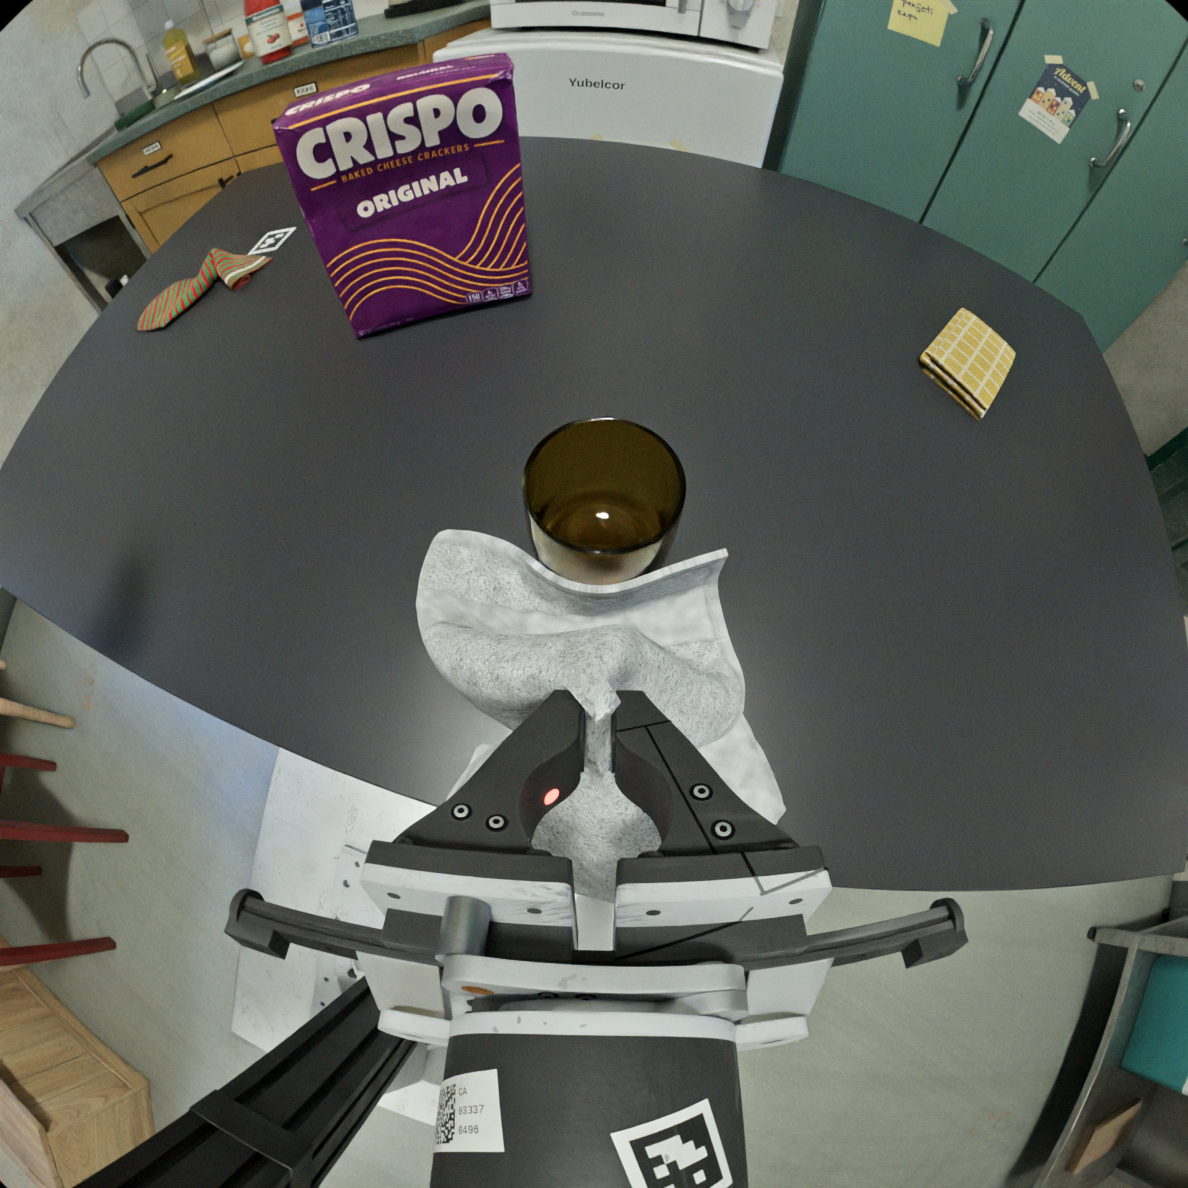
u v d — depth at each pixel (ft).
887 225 1.586
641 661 0.603
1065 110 0.982
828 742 0.914
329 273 0.989
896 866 0.831
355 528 1.034
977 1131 1.941
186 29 1.436
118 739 2.949
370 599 0.983
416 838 0.339
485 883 0.282
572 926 0.297
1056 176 1.392
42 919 2.241
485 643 0.646
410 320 1.221
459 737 0.904
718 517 1.060
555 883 0.284
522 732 0.448
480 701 0.683
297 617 0.966
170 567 0.995
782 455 1.120
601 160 1.628
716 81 1.501
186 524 1.034
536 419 1.131
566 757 0.438
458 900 0.272
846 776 0.892
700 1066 0.187
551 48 1.442
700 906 0.279
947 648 0.980
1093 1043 2.070
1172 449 2.003
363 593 0.987
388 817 1.541
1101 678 0.960
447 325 1.239
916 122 1.571
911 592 1.020
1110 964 2.376
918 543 1.061
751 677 0.953
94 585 0.973
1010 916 2.688
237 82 1.369
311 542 1.021
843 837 0.854
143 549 1.010
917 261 1.498
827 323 1.295
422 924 0.290
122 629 0.938
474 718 0.916
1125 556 1.095
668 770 0.407
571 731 0.451
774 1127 2.210
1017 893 2.748
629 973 0.236
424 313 1.206
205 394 1.178
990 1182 1.612
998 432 1.204
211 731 3.046
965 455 1.161
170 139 1.646
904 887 0.816
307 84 1.547
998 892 2.766
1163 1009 1.409
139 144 1.580
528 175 1.567
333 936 0.286
